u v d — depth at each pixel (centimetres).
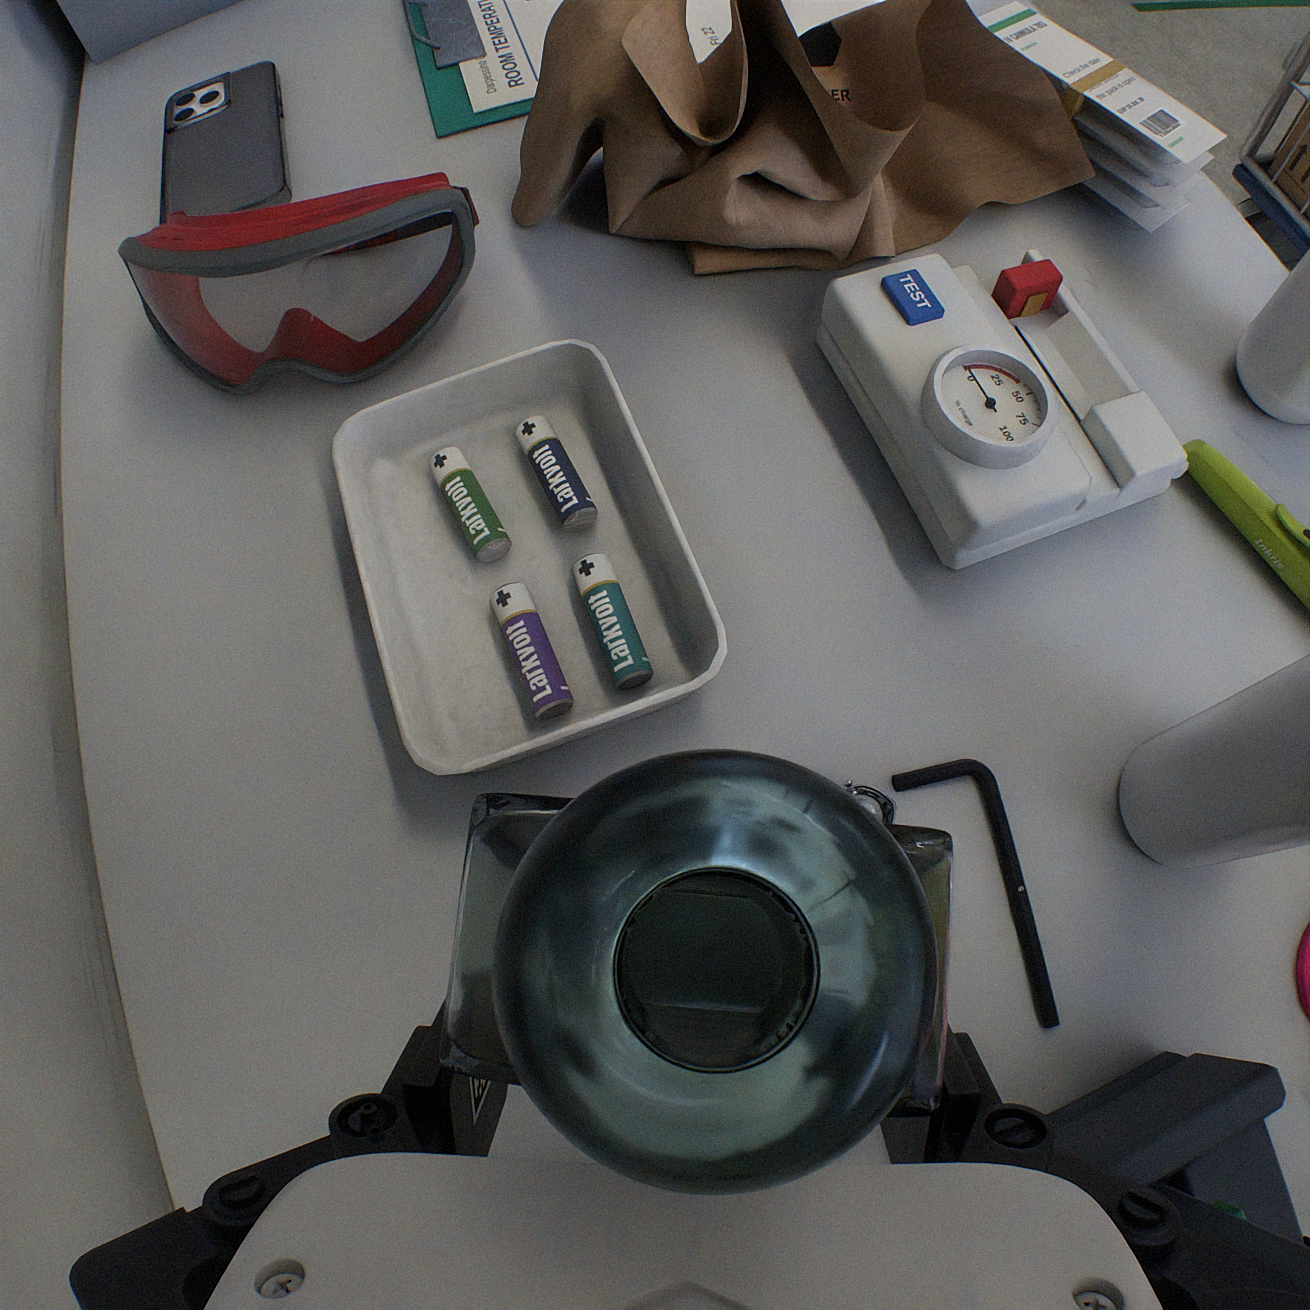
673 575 30.0
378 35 45.0
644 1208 8.2
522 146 37.3
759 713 29.3
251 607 32.1
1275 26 176.8
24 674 31.8
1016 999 25.5
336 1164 8.8
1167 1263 8.8
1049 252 35.6
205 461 34.6
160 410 35.9
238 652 31.5
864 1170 8.7
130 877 28.8
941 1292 6.8
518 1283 7.2
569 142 31.6
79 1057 26.6
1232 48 172.2
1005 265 35.4
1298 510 30.5
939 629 29.9
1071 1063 24.7
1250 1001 24.6
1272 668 28.4
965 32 29.0
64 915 29.2
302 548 32.8
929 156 35.6
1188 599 29.6
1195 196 36.7
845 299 30.4
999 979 25.8
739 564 31.2
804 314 34.9
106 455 35.3
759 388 33.8
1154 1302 6.5
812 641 30.1
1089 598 29.9
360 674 30.8
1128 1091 22.3
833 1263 7.3
